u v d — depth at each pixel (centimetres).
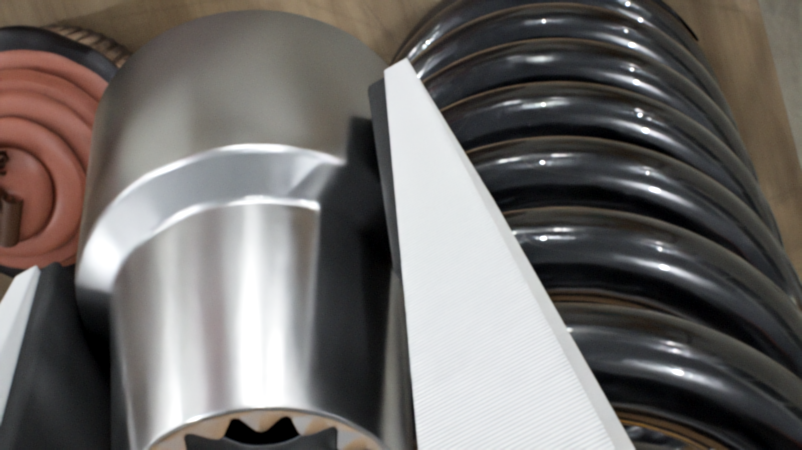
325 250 12.3
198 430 11.2
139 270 12.5
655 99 32.5
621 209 25.7
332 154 12.7
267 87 13.2
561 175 25.5
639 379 18.8
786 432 19.2
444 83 32.4
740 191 29.6
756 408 19.0
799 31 116.7
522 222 22.3
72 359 13.2
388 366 12.0
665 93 32.5
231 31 13.8
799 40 116.9
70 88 38.5
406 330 12.8
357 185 12.8
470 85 32.3
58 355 13.0
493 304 8.8
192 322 11.7
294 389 11.2
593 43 32.6
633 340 18.8
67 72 38.8
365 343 11.9
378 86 13.3
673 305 22.4
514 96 29.0
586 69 32.3
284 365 11.3
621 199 25.6
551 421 7.5
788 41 117.0
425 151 11.3
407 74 13.0
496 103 29.0
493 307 8.8
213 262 12.1
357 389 11.5
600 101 29.0
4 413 12.0
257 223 12.3
